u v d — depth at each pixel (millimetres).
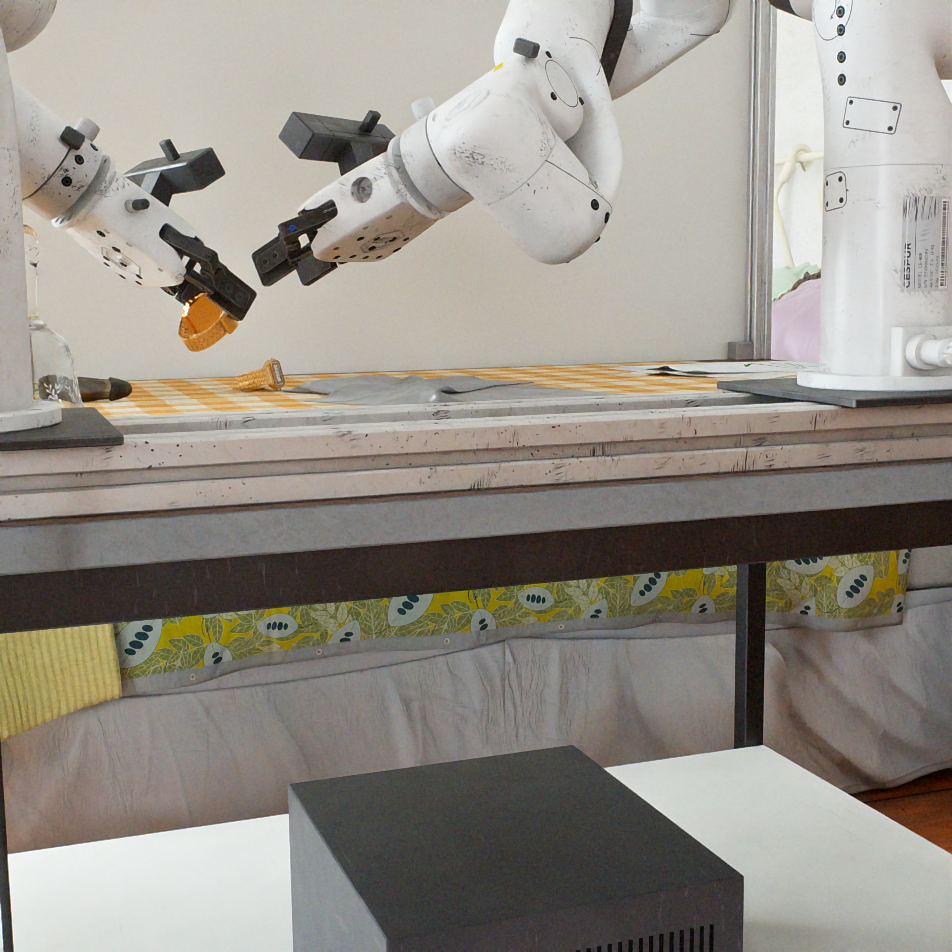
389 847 1295
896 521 936
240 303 1221
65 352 1251
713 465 883
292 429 811
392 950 1116
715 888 1217
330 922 1305
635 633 2376
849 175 961
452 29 1886
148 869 1728
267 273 1172
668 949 1209
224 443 773
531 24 1061
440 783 1458
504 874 1234
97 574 756
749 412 888
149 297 1793
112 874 1715
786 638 2474
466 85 1903
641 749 2381
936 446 941
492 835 1321
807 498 897
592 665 2346
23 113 1083
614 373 1803
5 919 708
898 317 957
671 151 2023
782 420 896
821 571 2402
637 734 2381
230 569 781
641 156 2007
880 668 2530
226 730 2138
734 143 2057
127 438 778
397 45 1862
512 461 838
